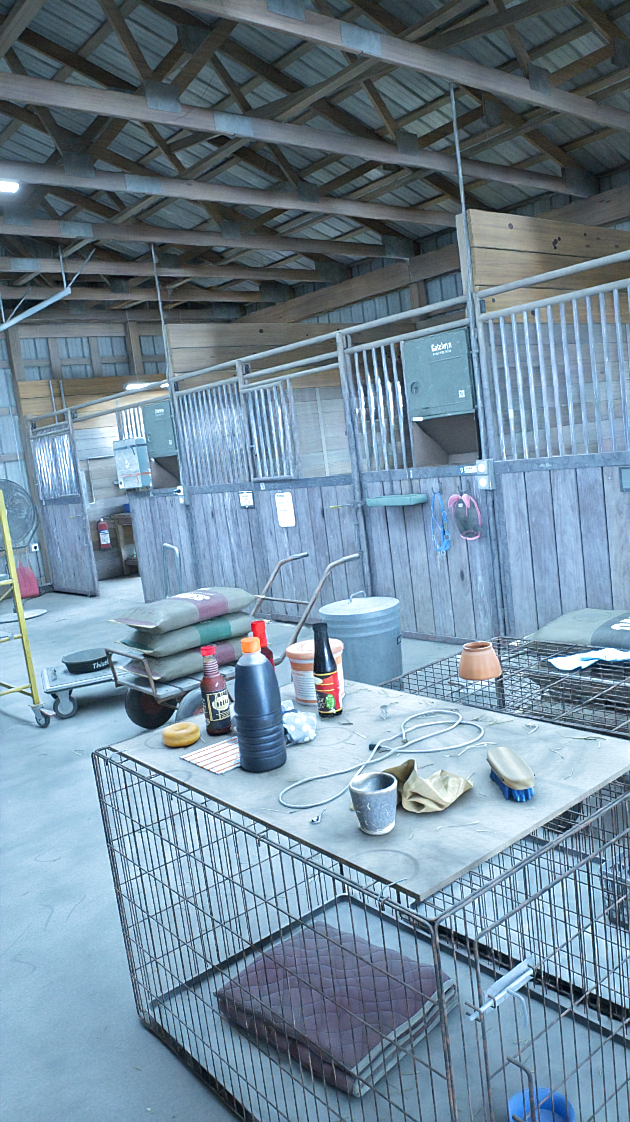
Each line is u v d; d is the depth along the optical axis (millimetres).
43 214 10530
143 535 8876
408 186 8861
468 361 5207
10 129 8529
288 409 8806
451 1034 2010
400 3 6195
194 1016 2197
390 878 1307
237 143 5910
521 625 5272
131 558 11591
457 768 1699
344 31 4344
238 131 5385
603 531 4705
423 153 6521
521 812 1471
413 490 5771
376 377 5847
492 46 6537
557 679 2923
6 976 2504
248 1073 1965
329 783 1707
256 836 1542
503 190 8669
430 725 1969
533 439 5502
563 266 5681
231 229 8278
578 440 5847
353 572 6315
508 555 5249
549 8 4699
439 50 5332
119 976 2439
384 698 2217
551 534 4975
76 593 10510
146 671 4130
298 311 11605
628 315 6246
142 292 10356
